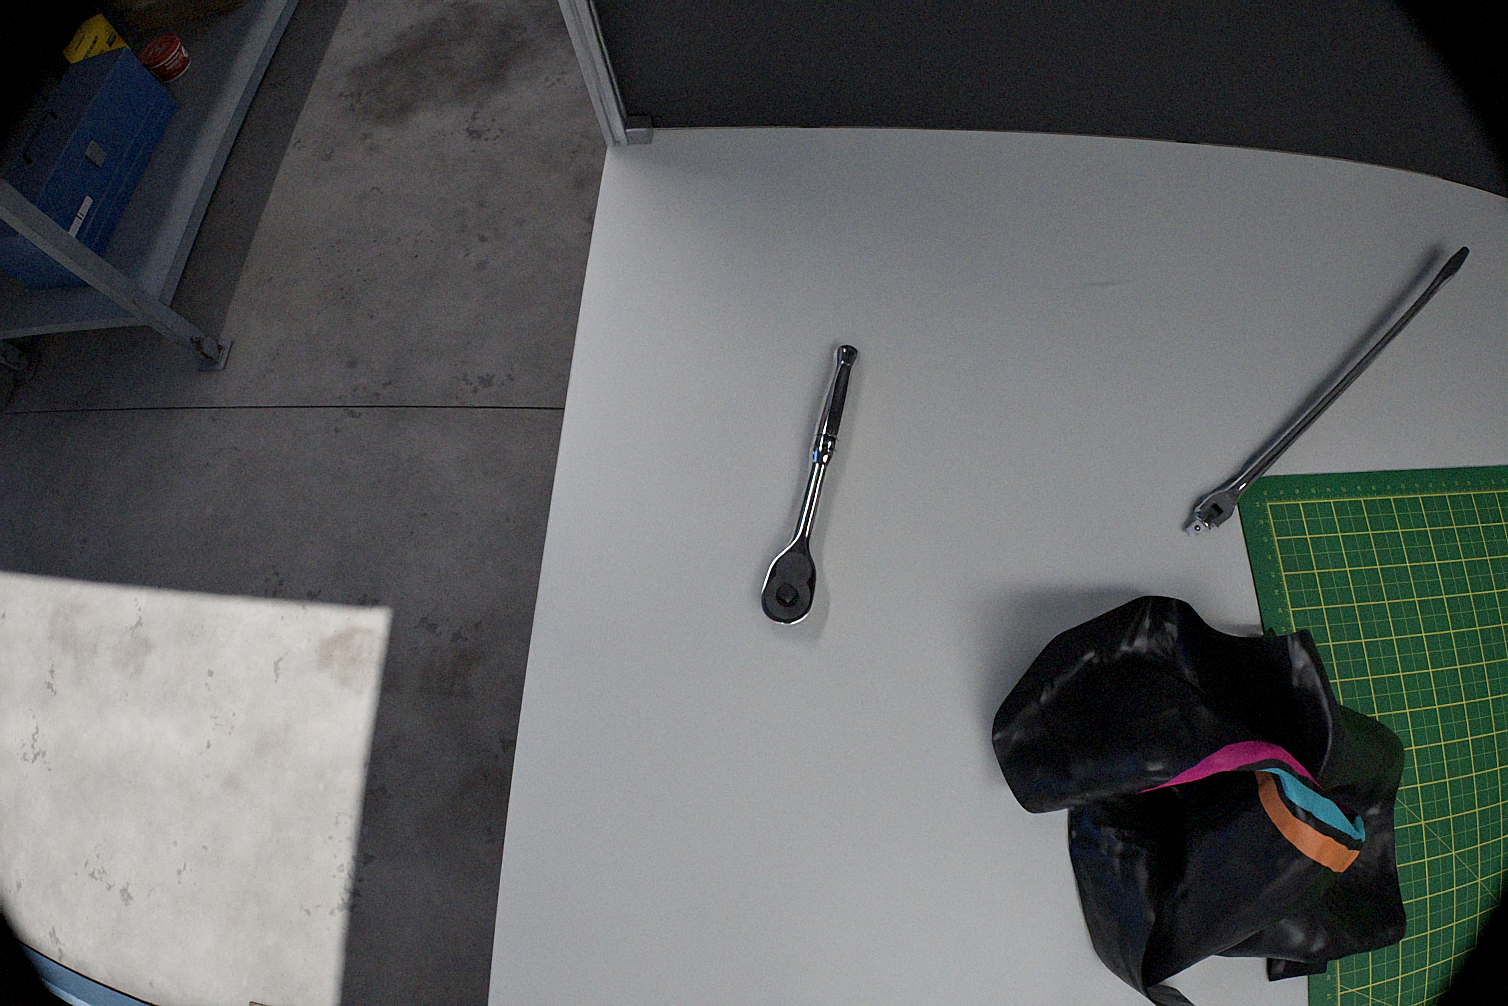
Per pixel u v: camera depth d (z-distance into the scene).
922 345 0.541
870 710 0.470
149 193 1.387
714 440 0.532
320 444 1.397
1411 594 0.458
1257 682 0.391
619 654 0.492
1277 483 0.488
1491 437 0.486
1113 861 0.413
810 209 0.583
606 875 0.453
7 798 1.237
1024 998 0.413
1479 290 0.521
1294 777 0.328
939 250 0.563
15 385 1.527
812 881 0.443
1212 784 0.384
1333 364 0.512
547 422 1.371
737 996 0.427
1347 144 0.548
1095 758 0.395
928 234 0.568
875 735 0.465
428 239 1.519
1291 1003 0.396
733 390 0.542
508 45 1.677
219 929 1.146
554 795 0.469
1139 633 0.464
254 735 1.241
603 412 0.545
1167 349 0.525
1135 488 0.498
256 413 1.432
